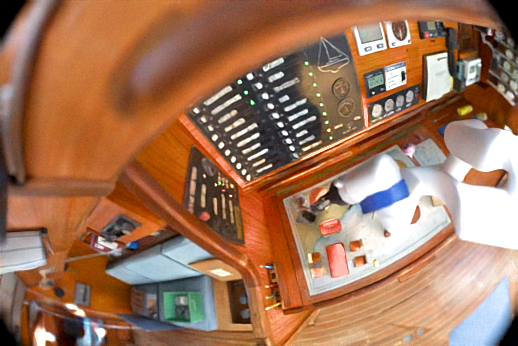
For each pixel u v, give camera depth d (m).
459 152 0.187
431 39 0.194
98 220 0.246
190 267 1.026
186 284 1.138
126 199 0.239
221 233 0.366
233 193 0.519
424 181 0.214
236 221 0.458
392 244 0.401
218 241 0.329
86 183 0.140
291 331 0.413
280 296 0.416
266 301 0.392
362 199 0.289
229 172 0.545
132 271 1.121
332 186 0.372
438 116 0.466
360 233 0.481
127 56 0.053
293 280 0.507
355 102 0.396
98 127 0.096
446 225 0.301
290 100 0.388
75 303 0.632
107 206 0.214
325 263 0.489
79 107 0.066
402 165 0.475
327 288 0.438
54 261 0.408
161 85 0.051
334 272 0.416
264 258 0.517
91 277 1.012
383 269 0.377
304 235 0.581
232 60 0.108
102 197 0.202
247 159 0.511
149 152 0.262
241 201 0.557
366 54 0.293
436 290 0.527
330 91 0.373
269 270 0.480
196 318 0.847
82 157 0.109
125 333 1.315
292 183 0.730
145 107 0.056
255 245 0.503
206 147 0.466
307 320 0.561
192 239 0.299
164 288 1.216
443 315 0.360
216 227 0.360
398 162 0.492
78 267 0.915
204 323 0.880
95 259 1.182
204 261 0.892
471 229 0.083
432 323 0.389
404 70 0.302
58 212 0.152
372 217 0.471
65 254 0.473
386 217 0.228
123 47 0.054
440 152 0.413
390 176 0.217
